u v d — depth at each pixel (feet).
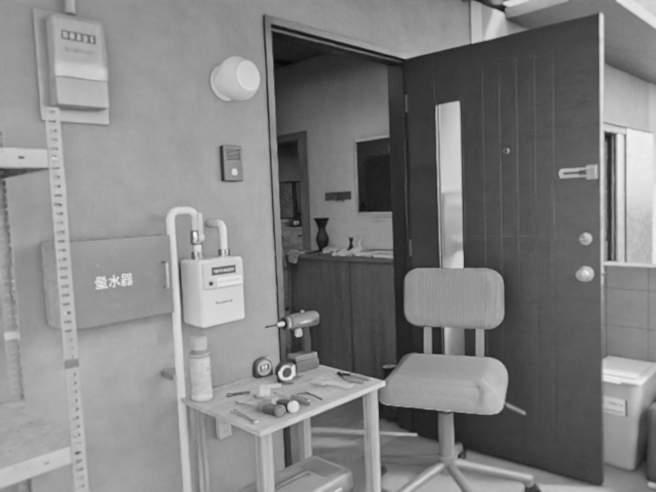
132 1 6.077
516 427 8.761
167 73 6.397
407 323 10.052
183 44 6.535
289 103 15.027
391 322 11.615
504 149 8.482
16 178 5.303
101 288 5.410
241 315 6.605
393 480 8.478
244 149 7.202
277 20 7.489
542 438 8.507
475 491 8.063
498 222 8.653
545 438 8.477
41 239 5.475
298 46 13.210
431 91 9.213
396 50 9.344
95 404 5.899
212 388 6.333
